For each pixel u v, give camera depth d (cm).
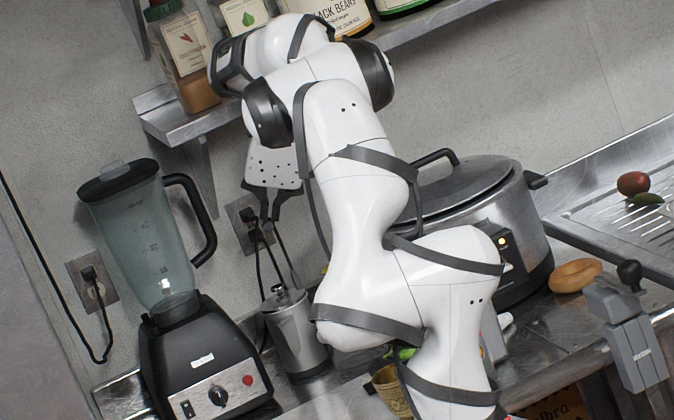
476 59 329.1
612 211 325.9
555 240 321.4
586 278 289.0
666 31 339.9
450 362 210.5
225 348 292.7
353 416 276.3
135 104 310.0
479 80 330.0
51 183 309.1
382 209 210.9
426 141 328.9
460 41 327.5
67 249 312.0
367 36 295.4
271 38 230.3
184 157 315.5
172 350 291.5
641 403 352.5
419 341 211.5
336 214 212.7
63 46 305.6
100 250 313.8
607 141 340.2
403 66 325.0
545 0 331.2
